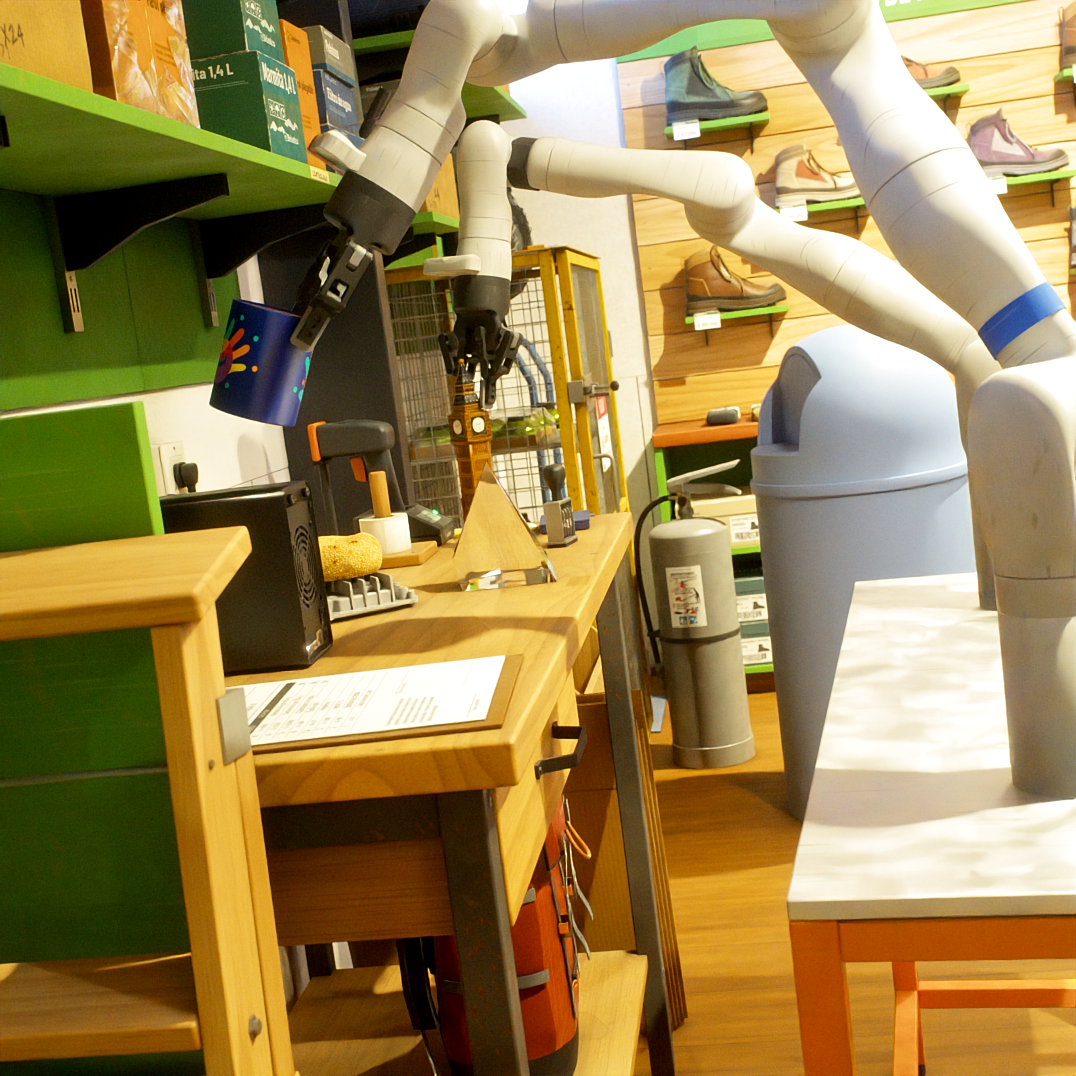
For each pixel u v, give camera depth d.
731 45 4.592
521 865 1.186
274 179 1.859
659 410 4.785
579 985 2.187
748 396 4.743
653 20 1.313
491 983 1.097
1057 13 4.463
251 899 0.999
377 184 1.379
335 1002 2.235
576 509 3.206
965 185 1.198
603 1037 2.018
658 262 4.718
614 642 2.199
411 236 2.840
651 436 4.822
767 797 3.570
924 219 1.200
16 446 1.036
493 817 1.105
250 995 0.972
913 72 4.437
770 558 3.312
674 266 4.714
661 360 4.761
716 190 1.919
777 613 3.322
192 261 2.231
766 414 3.445
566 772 1.482
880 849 1.116
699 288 4.607
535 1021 1.826
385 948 2.455
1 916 1.089
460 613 1.561
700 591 3.791
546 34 1.354
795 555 3.230
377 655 1.399
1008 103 4.517
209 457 2.241
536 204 4.763
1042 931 1.008
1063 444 1.123
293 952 2.377
